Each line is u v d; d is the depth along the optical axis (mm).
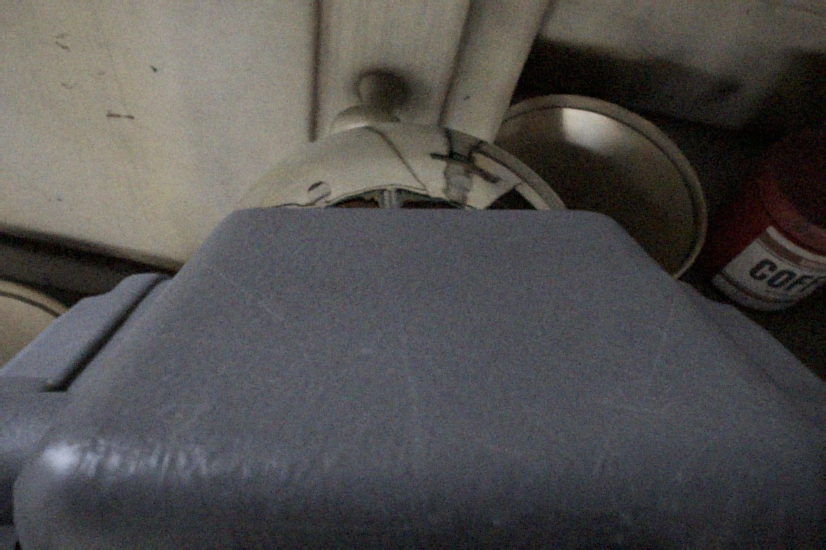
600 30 602
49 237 450
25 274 489
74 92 321
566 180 604
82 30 286
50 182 392
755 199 519
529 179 122
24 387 81
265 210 53
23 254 462
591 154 600
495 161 122
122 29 282
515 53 274
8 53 306
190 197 380
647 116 672
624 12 583
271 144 329
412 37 252
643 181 586
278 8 259
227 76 295
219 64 290
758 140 675
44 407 67
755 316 579
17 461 59
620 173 595
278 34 270
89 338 95
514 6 255
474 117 308
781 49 588
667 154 571
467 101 300
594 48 619
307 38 269
